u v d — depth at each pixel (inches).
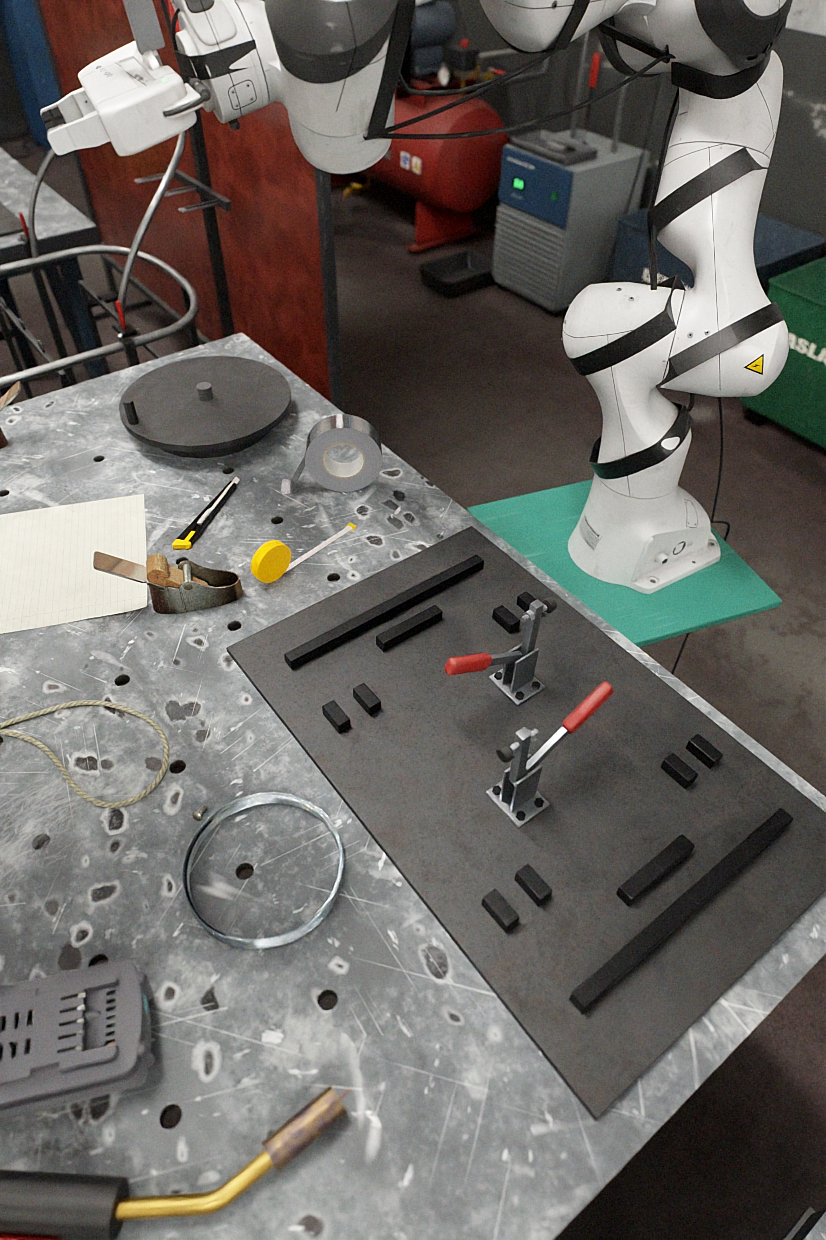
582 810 27.69
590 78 112.35
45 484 40.78
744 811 27.72
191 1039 22.72
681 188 32.82
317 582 35.95
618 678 31.84
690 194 32.75
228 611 34.62
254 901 25.60
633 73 33.64
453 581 35.34
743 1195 47.44
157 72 25.79
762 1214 46.78
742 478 97.91
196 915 24.75
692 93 32.15
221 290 65.16
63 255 64.46
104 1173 20.45
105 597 35.08
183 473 41.55
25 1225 18.79
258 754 29.51
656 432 38.02
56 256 64.20
